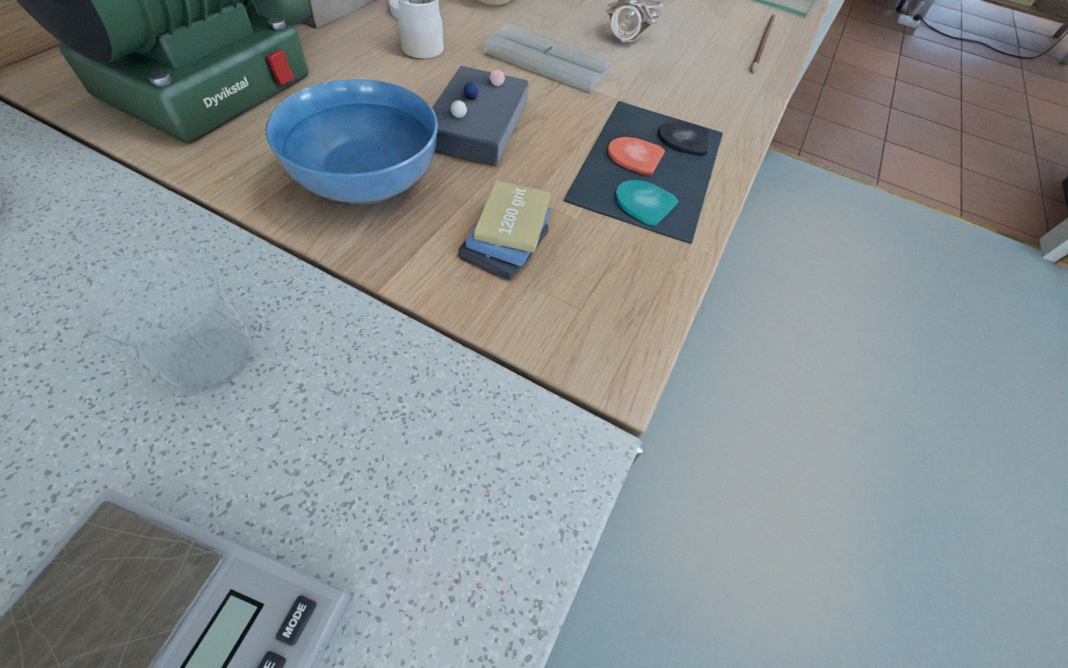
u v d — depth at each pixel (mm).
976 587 1124
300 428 271
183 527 222
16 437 254
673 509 1161
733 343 1460
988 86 2599
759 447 1274
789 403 1359
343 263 341
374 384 291
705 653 999
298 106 370
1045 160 2224
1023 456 1332
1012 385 1468
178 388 278
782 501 1197
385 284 334
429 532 247
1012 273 1759
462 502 257
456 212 381
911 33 2905
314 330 308
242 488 251
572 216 391
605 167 428
